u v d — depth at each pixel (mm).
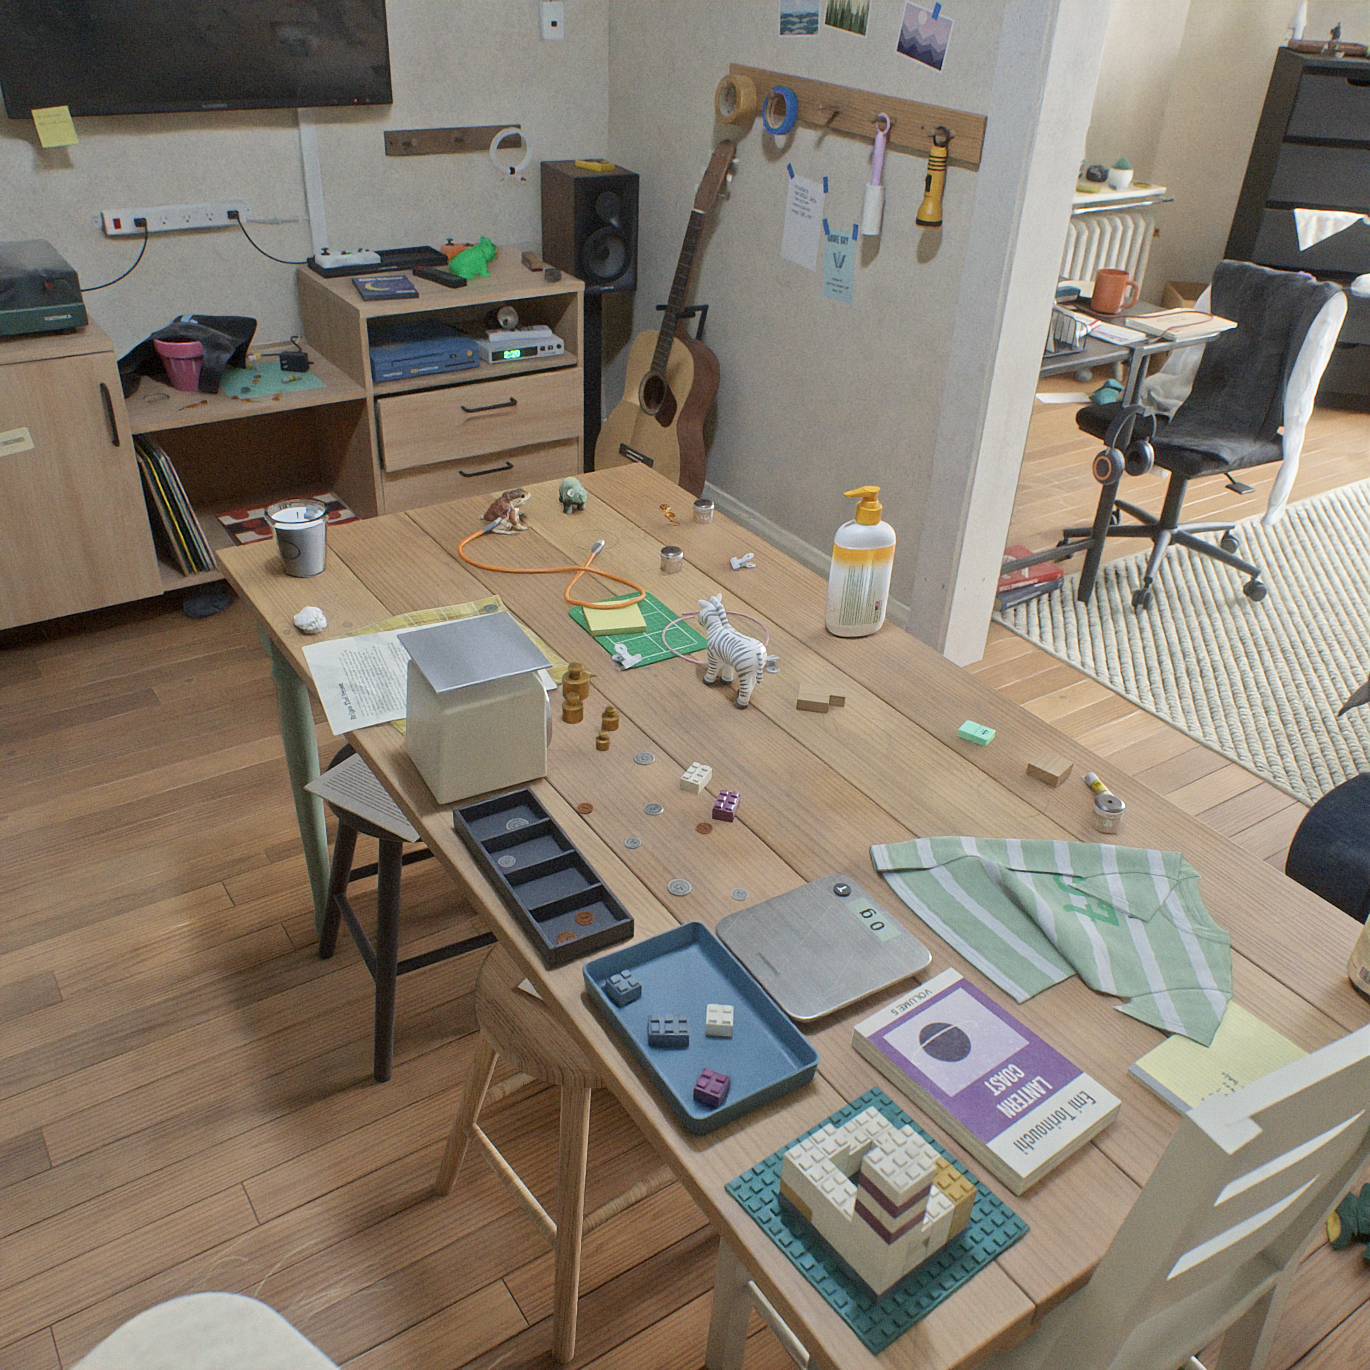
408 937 2250
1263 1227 1024
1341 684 3142
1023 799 1439
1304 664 3224
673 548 1872
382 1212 1785
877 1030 1102
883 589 1702
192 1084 1958
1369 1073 875
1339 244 4590
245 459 3475
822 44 2856
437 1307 1670
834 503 3267
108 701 2841
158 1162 1837
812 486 3324
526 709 1362
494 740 1361
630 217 3439
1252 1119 814
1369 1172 1917
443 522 1987
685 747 1494
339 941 2234
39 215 2974
